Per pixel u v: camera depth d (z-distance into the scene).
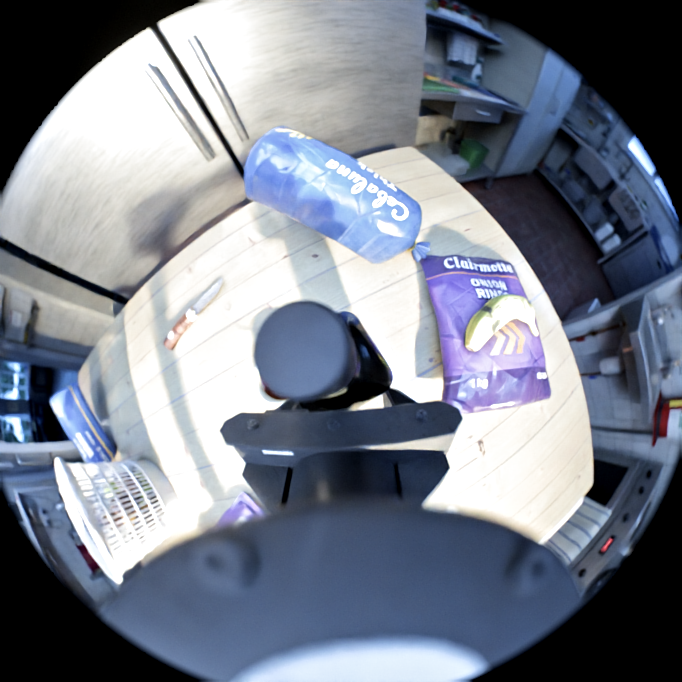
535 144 0.726
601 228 0.695
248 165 0.206
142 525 0.201
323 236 0.399
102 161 0.153
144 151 0.224
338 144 0.498
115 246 0.383
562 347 0.283
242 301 0.395
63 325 0.790
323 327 0.059
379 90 0.317
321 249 0.393
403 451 0.088
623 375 0.333
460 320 0.276
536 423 0.269
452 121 0.949
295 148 0.200
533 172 1.230
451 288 0.297
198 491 0.332
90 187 0.178
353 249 0.336
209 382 0.373
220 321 0.395
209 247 0.444
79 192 0.158
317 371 0.057
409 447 0.086
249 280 0.403
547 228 1.096
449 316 0.288
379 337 0.346
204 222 0.551
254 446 0.076
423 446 0.086
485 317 0.229
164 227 0.467
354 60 0.204
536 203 1.154
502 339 0.245
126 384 0.414
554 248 1.057
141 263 0.512
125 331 0.451
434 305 0.312
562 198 1.119
